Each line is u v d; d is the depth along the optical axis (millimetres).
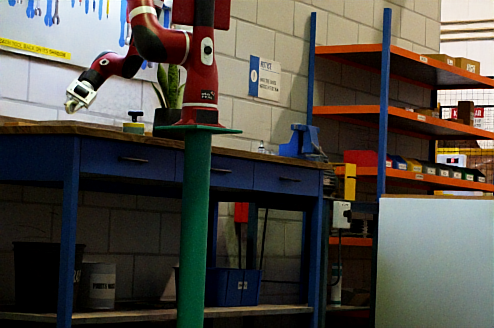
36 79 5711
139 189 6254
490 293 6641
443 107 14011
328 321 8015
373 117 8099
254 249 6936
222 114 6983
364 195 8420
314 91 7844
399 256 6948
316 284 6456
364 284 8427
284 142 7543
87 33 5989
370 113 7859
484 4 15367
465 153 11917
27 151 4969
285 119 7552
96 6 6044
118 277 6216
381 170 7471
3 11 5512
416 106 9096
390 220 6993
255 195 6678
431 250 6844
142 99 6372
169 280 6576
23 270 5122
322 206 6732
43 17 5729
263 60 7330
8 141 5021
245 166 5889
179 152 5445
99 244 6092
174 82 5534
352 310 7041
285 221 7562
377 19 8565
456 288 6749
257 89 7278
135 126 5505
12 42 5557
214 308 5941
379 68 8491
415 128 8730
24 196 5647
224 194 6773
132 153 5169
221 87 6972
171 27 6483
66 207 4855
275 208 7170
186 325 5053
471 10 15444
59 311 4836
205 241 5100
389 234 6991
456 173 8527
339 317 8138
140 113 5528
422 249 6874
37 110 5717
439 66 8143
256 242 6953
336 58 8044
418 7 9110
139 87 6351
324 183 6998
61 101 5855
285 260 7563
